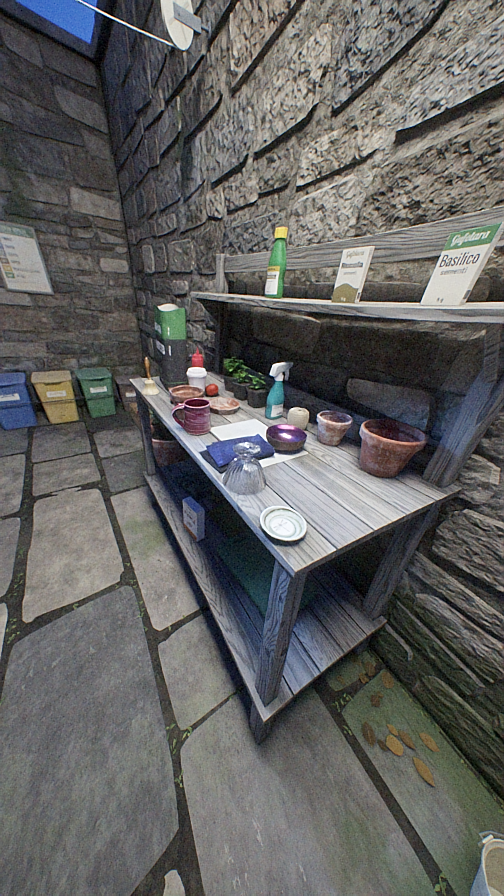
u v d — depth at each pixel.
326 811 0.878
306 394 1.110
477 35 0.651
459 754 0.996
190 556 1.246
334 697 1.064
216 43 1.252
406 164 0.750
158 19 1.572
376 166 0.812
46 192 2.495
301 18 0.948
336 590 1.140
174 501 1.557
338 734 0.992
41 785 0.905
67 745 0.958
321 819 0.868
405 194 0.754
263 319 1.305
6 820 0.869
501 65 0.624
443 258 0.608
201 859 0.816
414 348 0.791
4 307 2.667
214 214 1.477
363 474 0.786
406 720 1.038
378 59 0.784
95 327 3.039
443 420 0.775
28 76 2.285
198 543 1.309
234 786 0.896
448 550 0.832
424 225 0.691
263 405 1.203
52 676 1.093
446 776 0.956
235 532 1.329
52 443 2.537
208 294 1.285
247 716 1.007
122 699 1.036
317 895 0.795
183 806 0.870
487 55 0.637
